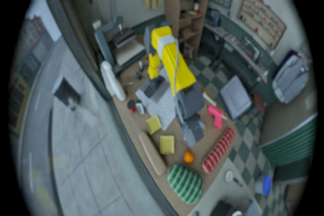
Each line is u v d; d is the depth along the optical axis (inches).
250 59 45.27
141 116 24.59
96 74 27.37
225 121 23.04
